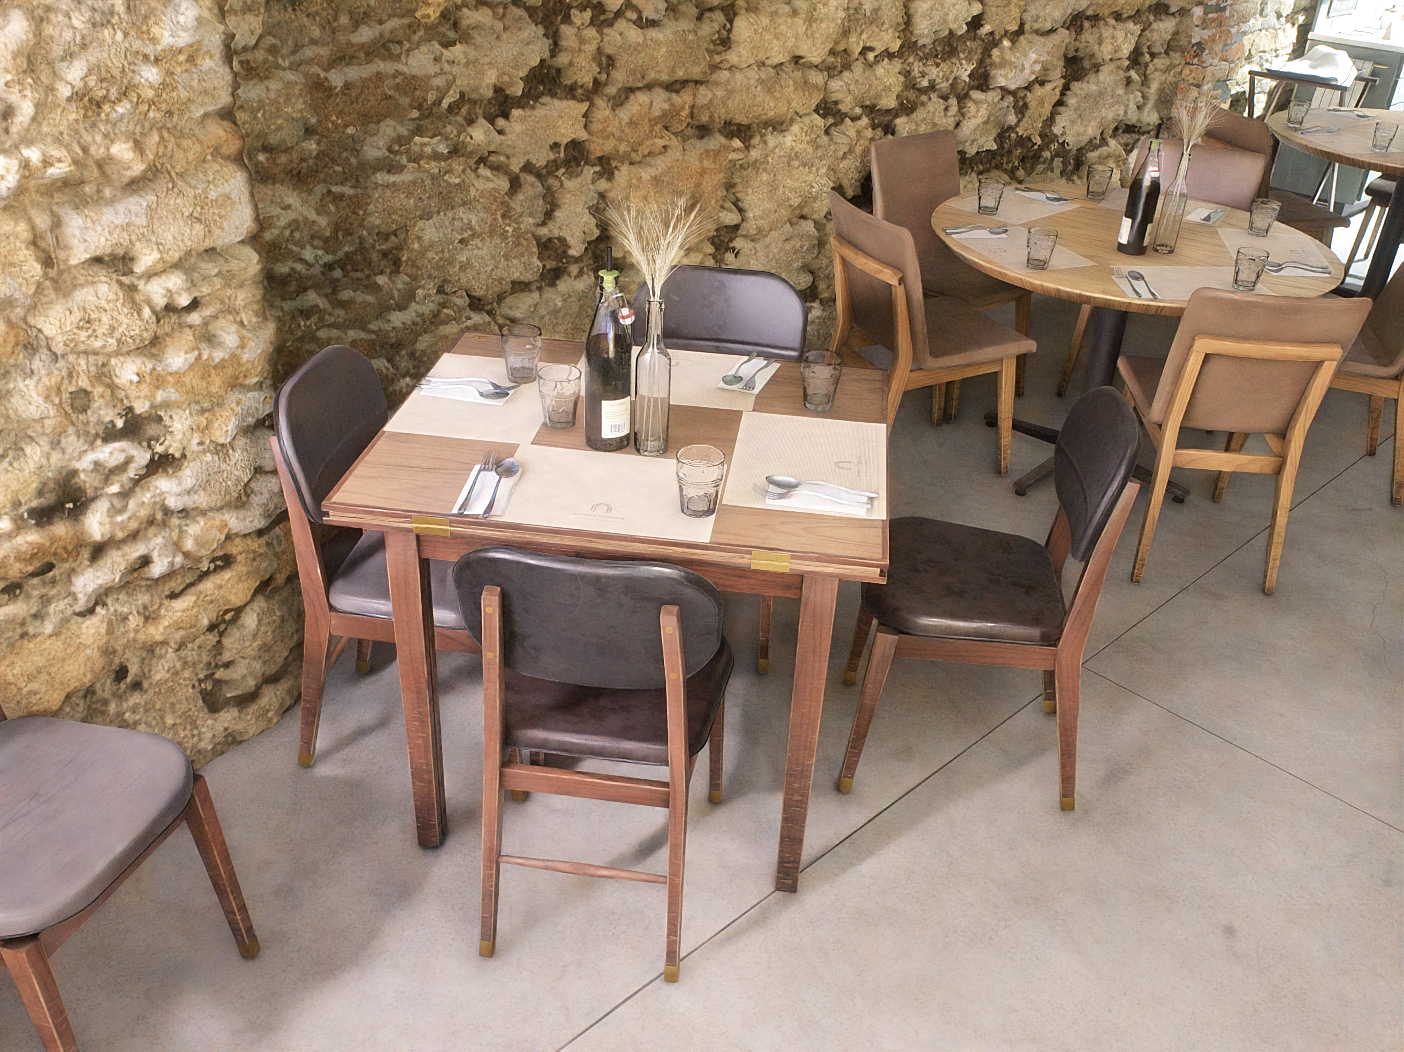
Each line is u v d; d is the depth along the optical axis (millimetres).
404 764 2664
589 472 2122
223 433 2374
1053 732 2855
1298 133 5053
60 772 1923
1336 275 3451
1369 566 3567
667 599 1840
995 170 5126
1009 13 4732
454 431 2234
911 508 3743
